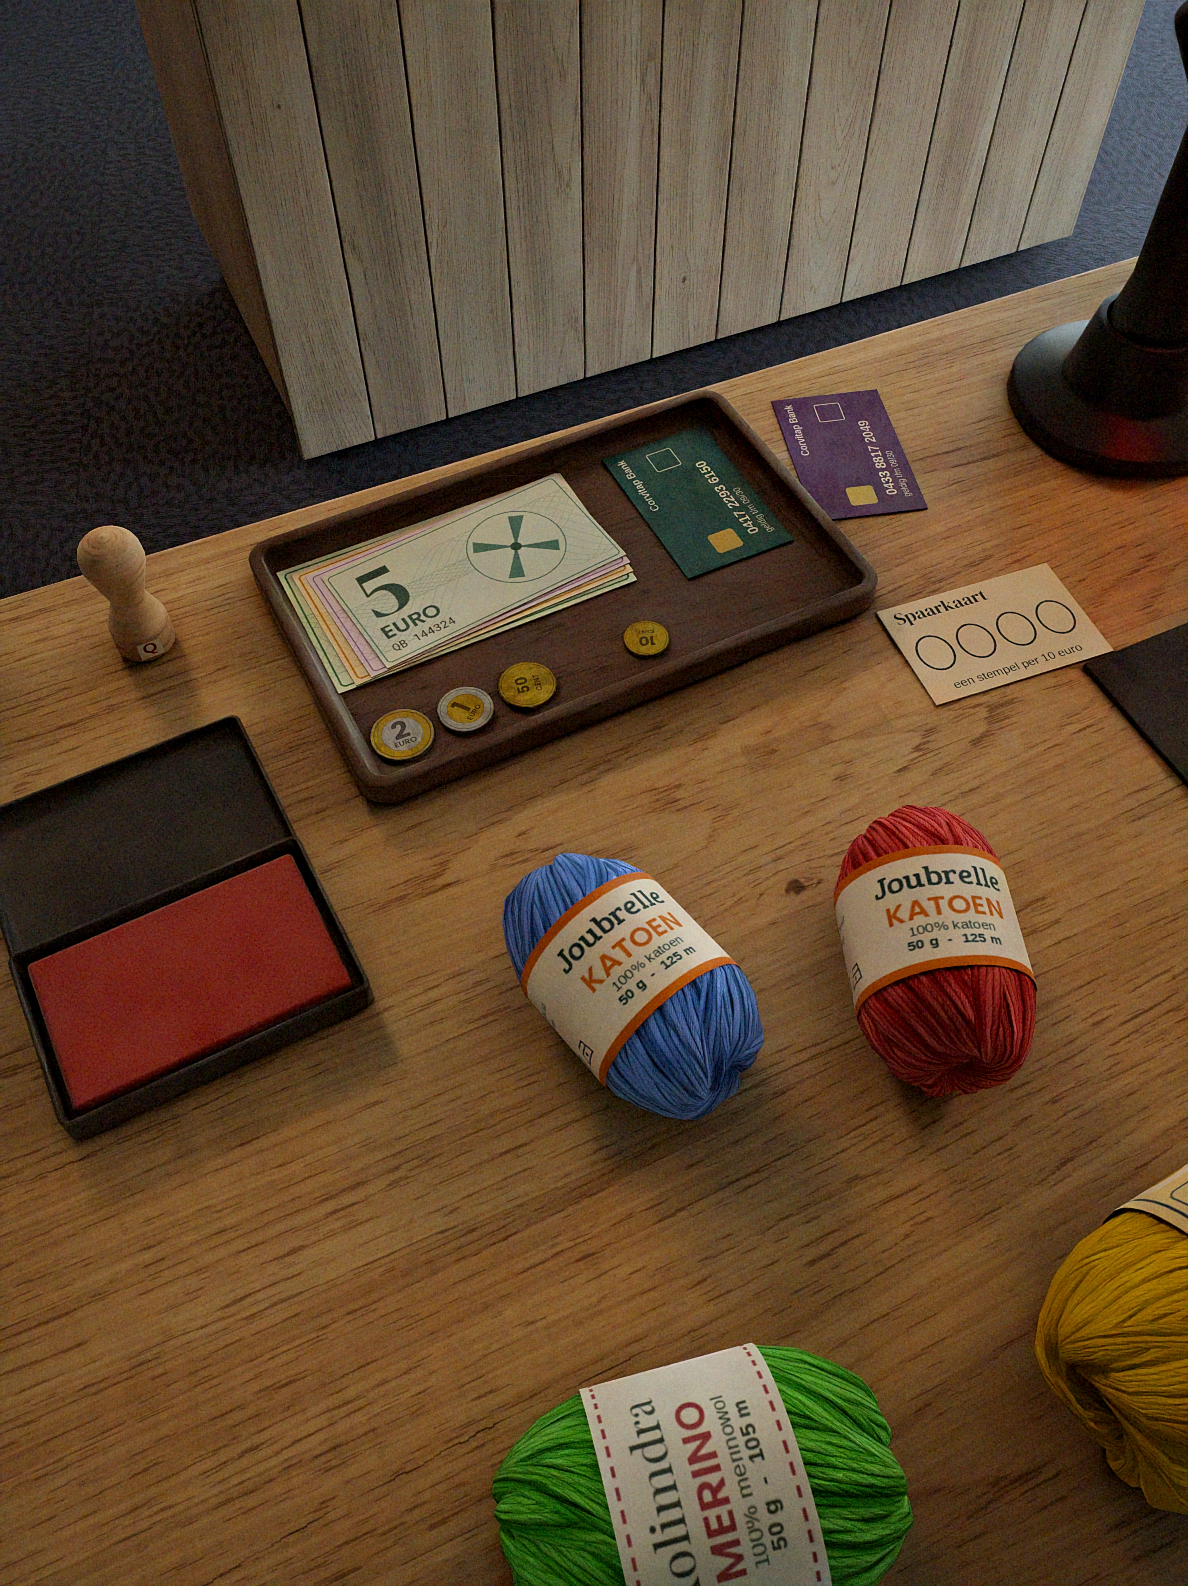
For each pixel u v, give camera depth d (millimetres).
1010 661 568
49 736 549
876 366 680
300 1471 394
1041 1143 450
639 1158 447
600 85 1705
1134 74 2610
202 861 511
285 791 533
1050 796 530
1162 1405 341
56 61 2655
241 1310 420
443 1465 395
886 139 1957
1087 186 2392
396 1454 397
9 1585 378
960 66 1913
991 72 1944
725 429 642
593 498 619
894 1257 429
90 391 2085
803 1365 360
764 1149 449
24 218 2350
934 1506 388
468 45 1595
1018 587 592
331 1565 381
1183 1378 341
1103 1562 380
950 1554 382
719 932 496
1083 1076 463
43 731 550
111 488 1961
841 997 481
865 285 2162
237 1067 463
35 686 564
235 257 1864
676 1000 418
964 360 682
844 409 660
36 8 2777
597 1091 461
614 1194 440
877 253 2120
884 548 607
